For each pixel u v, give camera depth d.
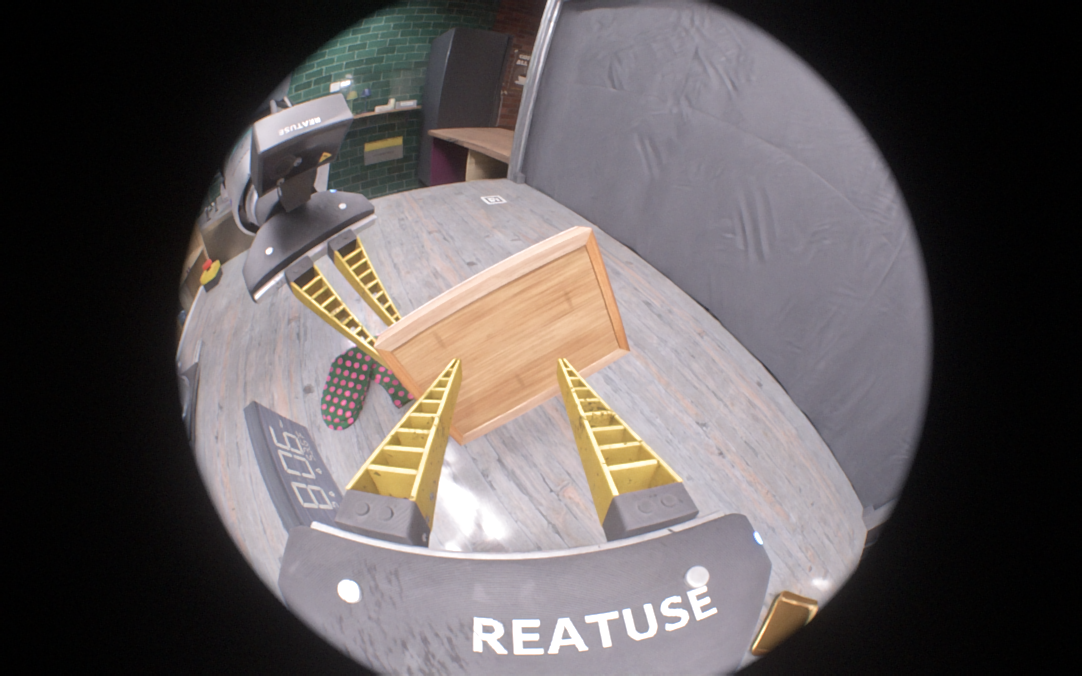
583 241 0.160
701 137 0.441
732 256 0.525
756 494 0.316
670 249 0.646
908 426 0.182
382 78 1.255
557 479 0.302
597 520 0.275
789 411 0.455
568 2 0.372
